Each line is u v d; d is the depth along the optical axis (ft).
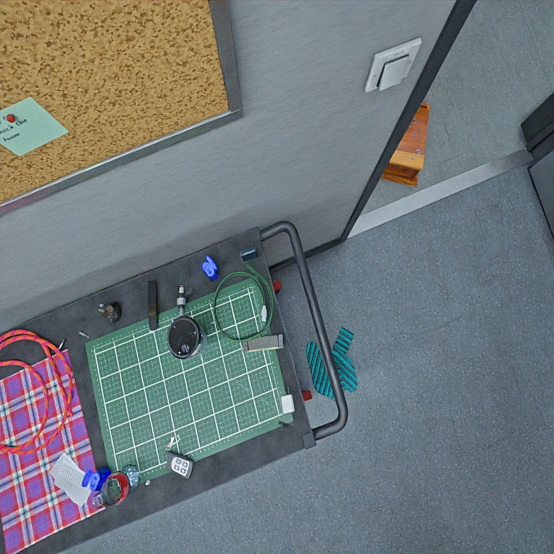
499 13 6.488
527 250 5.951
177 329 2.780
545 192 5.849
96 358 3.170
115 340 3.187
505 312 5.833
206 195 2.910
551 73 6.326
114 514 3.018
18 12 1.206
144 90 1.686
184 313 3.205
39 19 1.242
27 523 3.017
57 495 3.040
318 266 5.981
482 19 6.481
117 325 3.213
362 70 2.253
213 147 2.377
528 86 6.306
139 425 3.094
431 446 5.602
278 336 3.115
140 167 2.279
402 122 3.005
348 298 5.907
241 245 3.282
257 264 3.258
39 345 3.203
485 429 5.617
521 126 6.207
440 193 6.089
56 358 3.182
